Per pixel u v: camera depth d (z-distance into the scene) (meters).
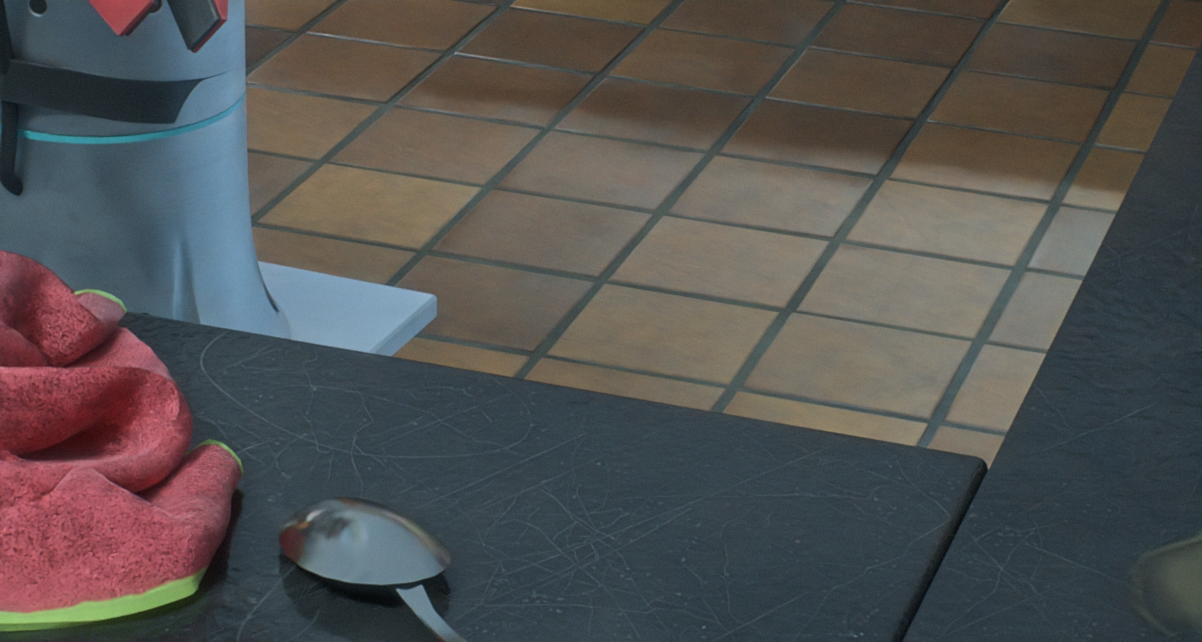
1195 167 1.118
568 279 3.339
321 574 0.810
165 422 0.856
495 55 3.980
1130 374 0.957
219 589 0.818
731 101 3.853
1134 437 0.917
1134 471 0.896
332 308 1.471
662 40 4.052
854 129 3.776
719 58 3.997
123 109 1.322
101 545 0.802
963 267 3.402
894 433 3.022
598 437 0.906
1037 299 3.327
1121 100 3.897
